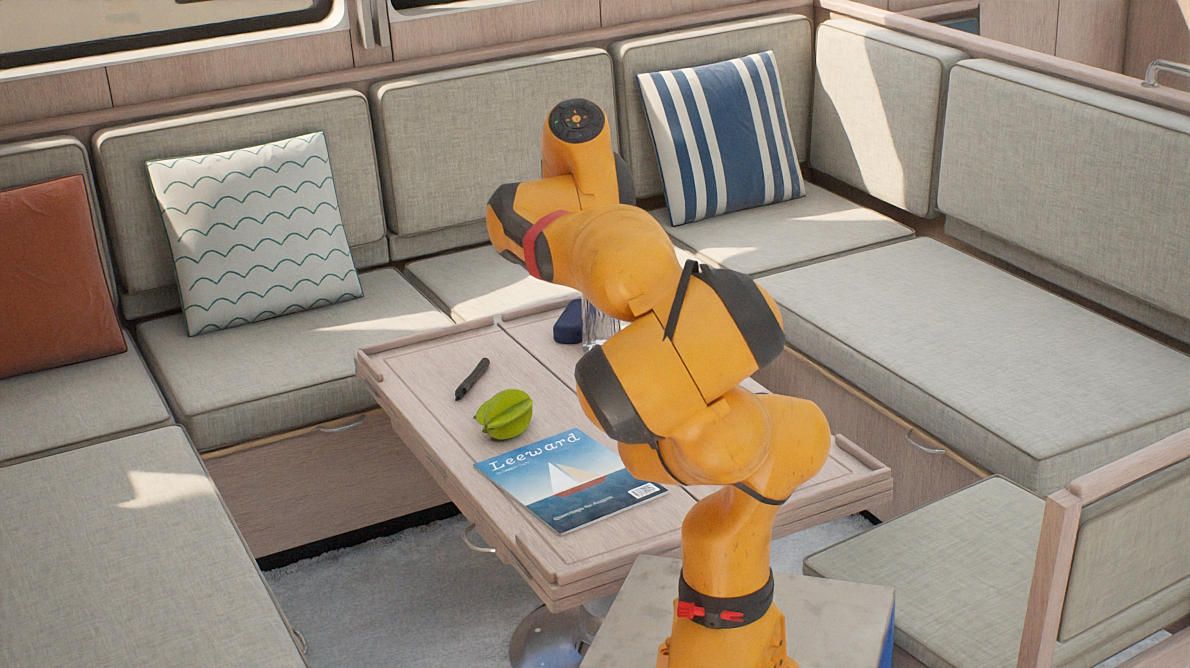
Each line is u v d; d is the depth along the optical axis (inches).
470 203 143.35
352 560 125.72
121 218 128.92
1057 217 125.25
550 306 121.16
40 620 89.57
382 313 130.08
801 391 129.26
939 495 113.78
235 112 131.38
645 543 88.16
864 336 120.64
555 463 97.22
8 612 90.48
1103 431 104.28
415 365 112.92
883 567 87.92
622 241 57.50
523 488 94.44
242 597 90.59
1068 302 124.97
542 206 69.07
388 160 138.70
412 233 141.87
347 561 125.62
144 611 89.72
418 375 111.26
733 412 57.87
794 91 156.68
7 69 128.65
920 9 165.83
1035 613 73.03
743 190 147.94
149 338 128.52
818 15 158.98
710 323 55.74
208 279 126.79
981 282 129.77
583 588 85.28
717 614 70.27
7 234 120.28
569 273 62.11
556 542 88.78
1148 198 115.89
